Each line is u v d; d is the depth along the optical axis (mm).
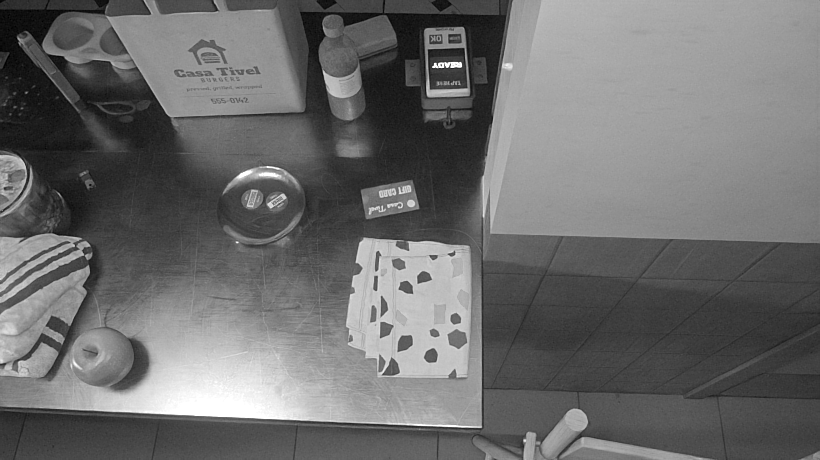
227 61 989
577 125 633
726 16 491
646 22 501
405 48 1178
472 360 895
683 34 511
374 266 952
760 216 793
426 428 864
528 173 722
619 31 512
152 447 1770
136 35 931
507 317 1211
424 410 868
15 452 1770
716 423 1767
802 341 1239
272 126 1110
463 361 883
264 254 970
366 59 1169
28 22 1226
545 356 1468
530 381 1719
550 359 1492
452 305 920
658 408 1788
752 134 633
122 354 848
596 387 1757
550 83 575
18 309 835
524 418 1785
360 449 1758
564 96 592
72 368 836
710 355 1405
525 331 1291
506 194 769
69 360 906
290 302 937
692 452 1736
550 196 769
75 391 887
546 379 1689
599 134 645
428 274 942
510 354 1464
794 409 1778
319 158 1041
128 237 987
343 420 864
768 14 487
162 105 1085
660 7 486
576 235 866
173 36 935
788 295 1043
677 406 1789
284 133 1104
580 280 1019
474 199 1003
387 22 1164
